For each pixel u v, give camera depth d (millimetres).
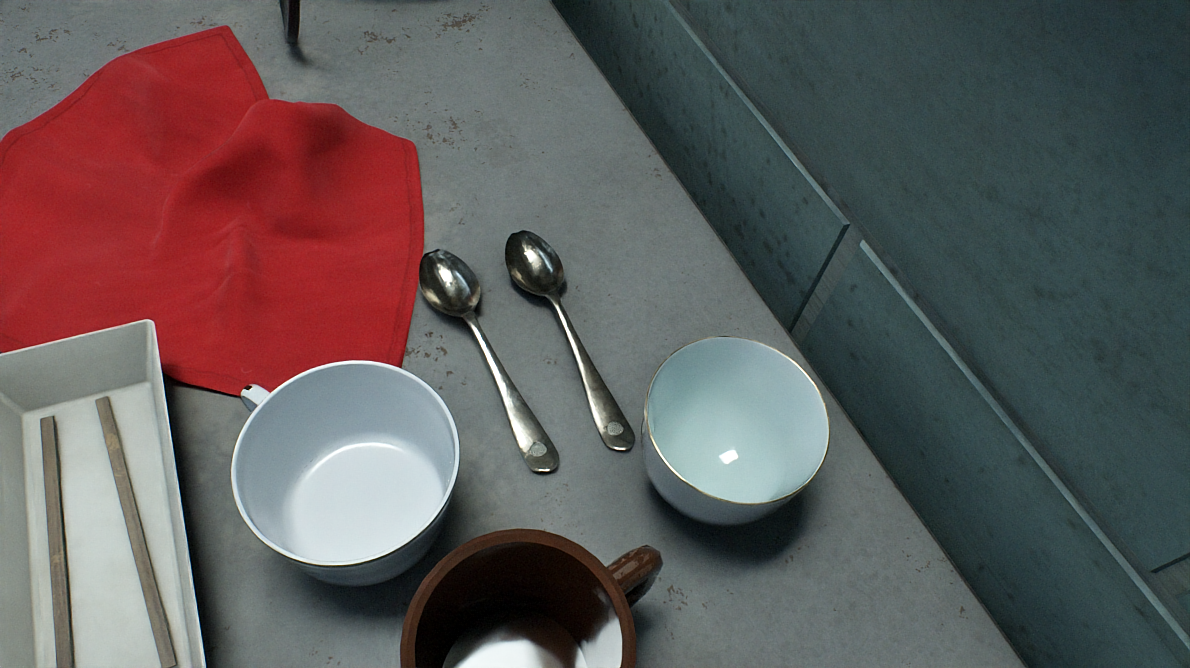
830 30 404
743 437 433
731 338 402
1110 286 317
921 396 437
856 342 471
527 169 533
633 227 517
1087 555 373
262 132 468
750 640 393
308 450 407
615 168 541
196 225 480
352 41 579
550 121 558
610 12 596
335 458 414
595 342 470
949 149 364
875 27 378
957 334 397
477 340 448
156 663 362
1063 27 299
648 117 599
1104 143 300
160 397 398
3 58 540
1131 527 346
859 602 407
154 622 366
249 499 356
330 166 497
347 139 508
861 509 433
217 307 449
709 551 413
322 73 560
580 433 440
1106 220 309
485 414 441
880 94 389
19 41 549
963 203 367
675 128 570
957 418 418
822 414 388
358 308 465
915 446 455
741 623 396
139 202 486
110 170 491
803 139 450
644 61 576
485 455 428
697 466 429
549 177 532
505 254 484
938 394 424
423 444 412
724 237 562
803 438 402
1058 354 349
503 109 559
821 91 424
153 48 556
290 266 476
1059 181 321
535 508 416
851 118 412
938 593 413
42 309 443
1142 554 345
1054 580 396
